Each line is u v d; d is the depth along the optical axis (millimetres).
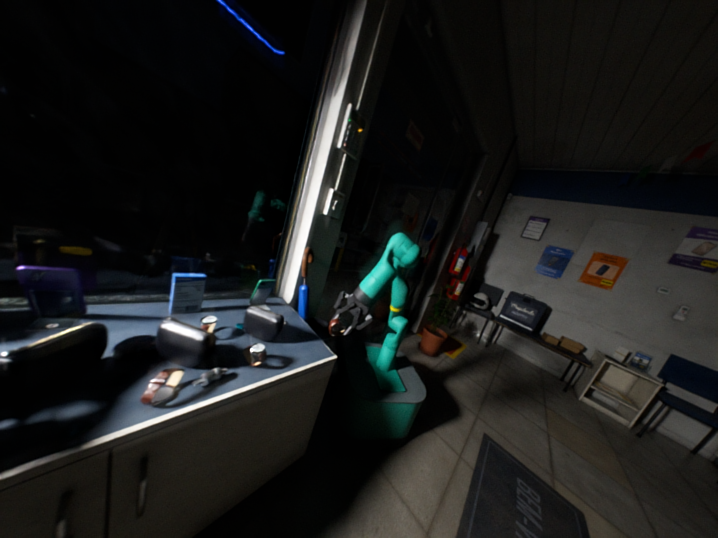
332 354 720
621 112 1685
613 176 2397
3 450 284
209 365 518
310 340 756
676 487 1411
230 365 538
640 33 1189
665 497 1294
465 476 1005
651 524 1085
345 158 886
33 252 1565
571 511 1007
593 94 1619
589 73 1482
